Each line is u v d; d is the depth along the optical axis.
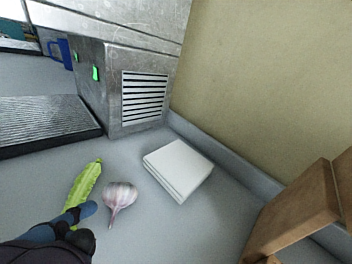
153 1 0.253
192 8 0.351
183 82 0.433
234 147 0.360
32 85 0.531
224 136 0.374
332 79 0.213
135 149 0.363
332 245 0.245
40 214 0.201
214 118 0.383
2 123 0.292
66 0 0.182
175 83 0.459
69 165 0.279
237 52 0.301
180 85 0.445
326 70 0.215
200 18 0.343
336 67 0.207
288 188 0.234
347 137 0.216
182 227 0.230
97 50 0.265
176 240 0.213
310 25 0.216
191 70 0.400
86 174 0.253
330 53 0.208
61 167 0.271
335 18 0.197
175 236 0.217
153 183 0.289
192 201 0.275
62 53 0.730
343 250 0.236
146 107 0.380
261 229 0.214
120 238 0.199
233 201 0.297
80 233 0.087
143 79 0.326
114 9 0.221
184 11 0.305
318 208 0.128
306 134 0.251
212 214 0.262
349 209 0.115
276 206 0.225
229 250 0.218
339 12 0.194
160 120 0.454
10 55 0.769
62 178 0.253
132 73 0.299
